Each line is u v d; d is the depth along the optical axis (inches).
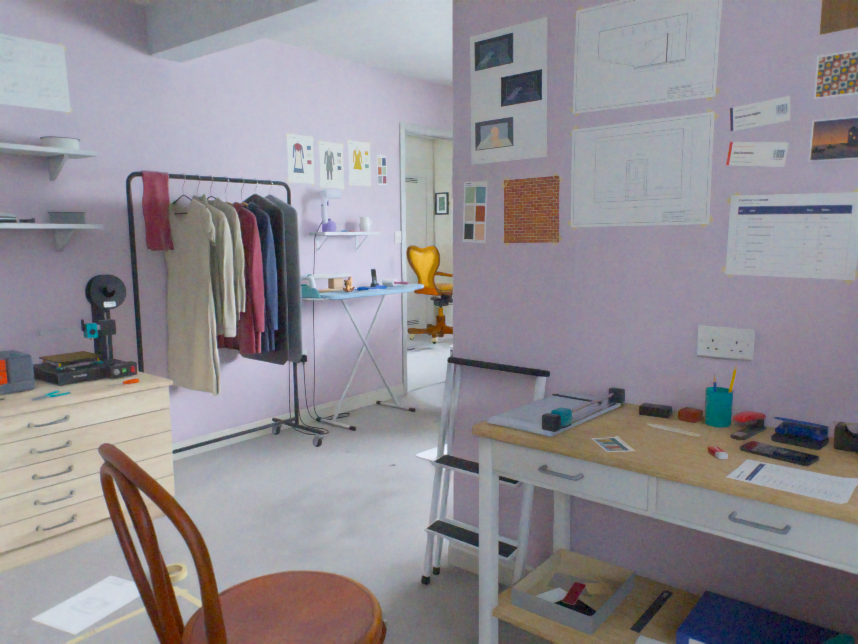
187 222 133.56
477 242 93.03
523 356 90.37
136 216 138.97
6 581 98.76
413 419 180.00
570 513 88.38
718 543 76.54
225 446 158.64
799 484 54.79
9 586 97.36
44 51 123.89
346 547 107.47
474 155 91.78
